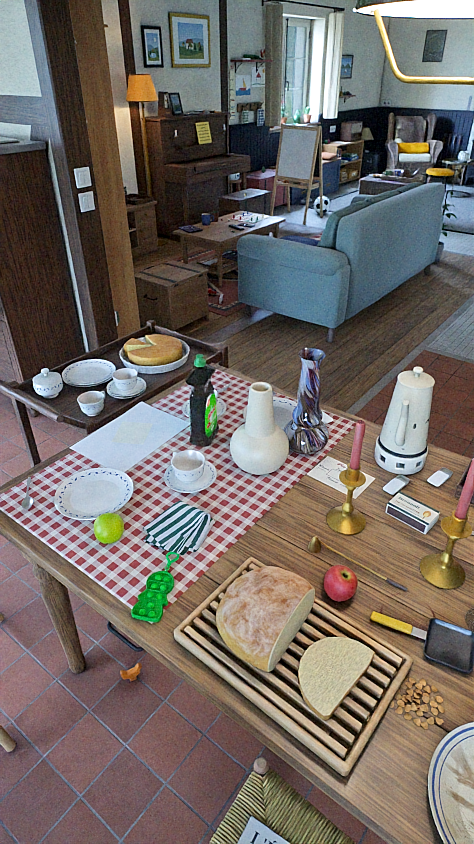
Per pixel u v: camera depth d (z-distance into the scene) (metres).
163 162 5.551
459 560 1.168
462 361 3.546
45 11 2.142
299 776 1.483
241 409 1.676
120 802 1.430
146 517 1.278
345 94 8.183
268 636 0.890
